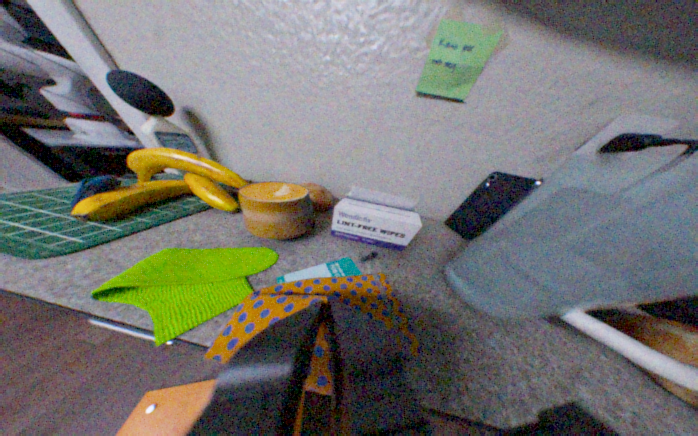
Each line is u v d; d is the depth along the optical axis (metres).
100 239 0.153
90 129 0.690
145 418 0.450
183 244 0.168
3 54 0.526
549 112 0.200
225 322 0.111
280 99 0.249
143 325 0.102
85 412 0.447
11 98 0.869
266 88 0.242
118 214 0.183
